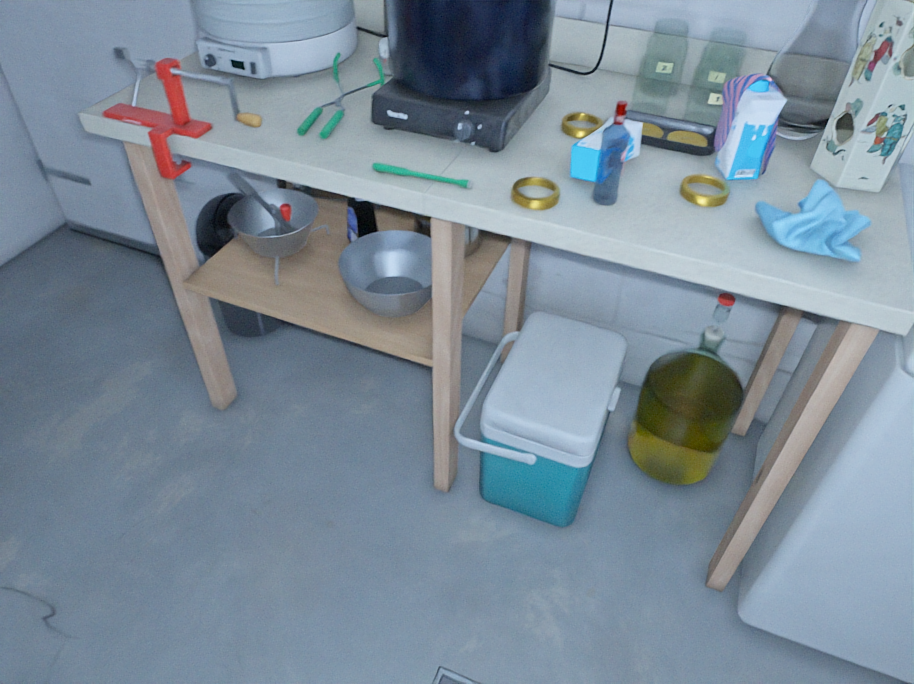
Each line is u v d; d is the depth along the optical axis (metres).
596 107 1.288
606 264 1.748
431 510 1.649
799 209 1.038
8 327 2.093
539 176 1.092
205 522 1.610
